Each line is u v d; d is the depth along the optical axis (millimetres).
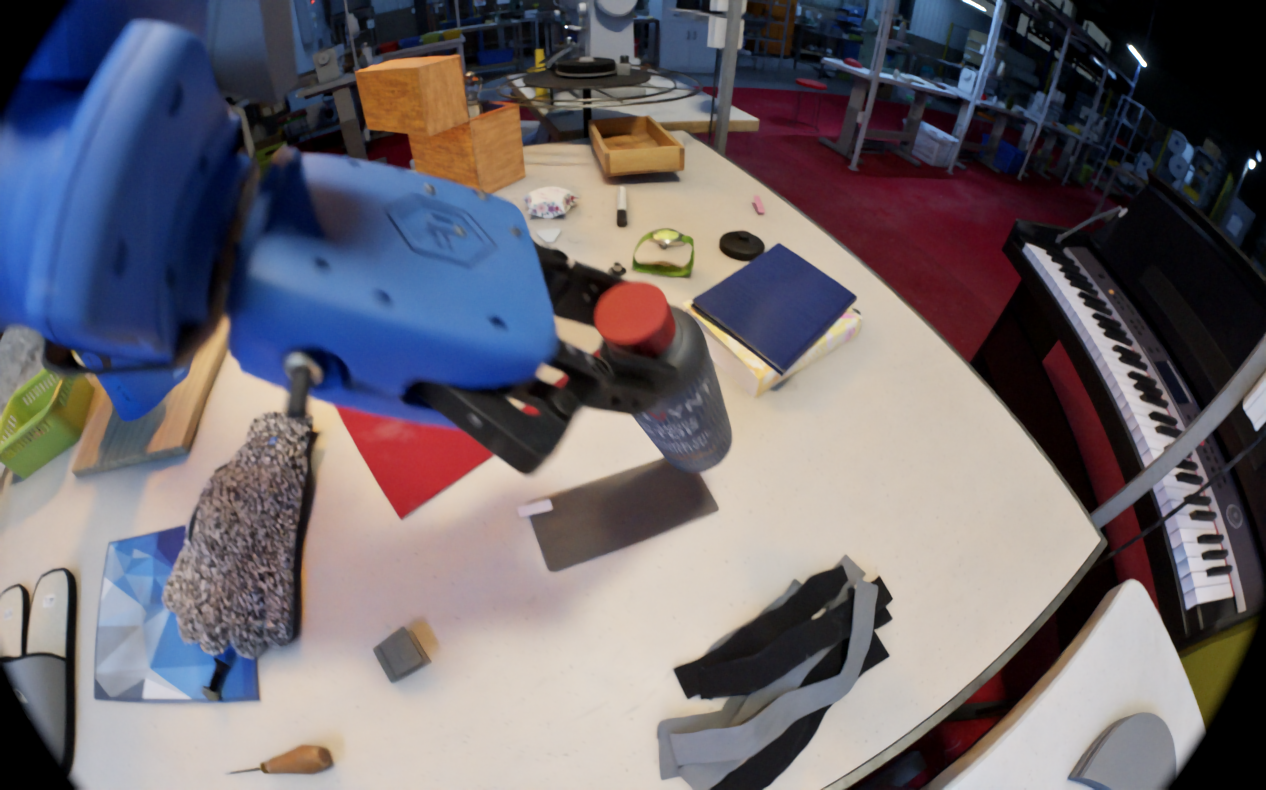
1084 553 334
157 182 56
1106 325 636
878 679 289
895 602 332
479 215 166
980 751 243
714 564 364
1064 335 697
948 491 402
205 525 306
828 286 549
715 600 344
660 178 859
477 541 374
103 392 472
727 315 498
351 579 341
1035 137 3279
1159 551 361
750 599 343
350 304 107
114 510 344
